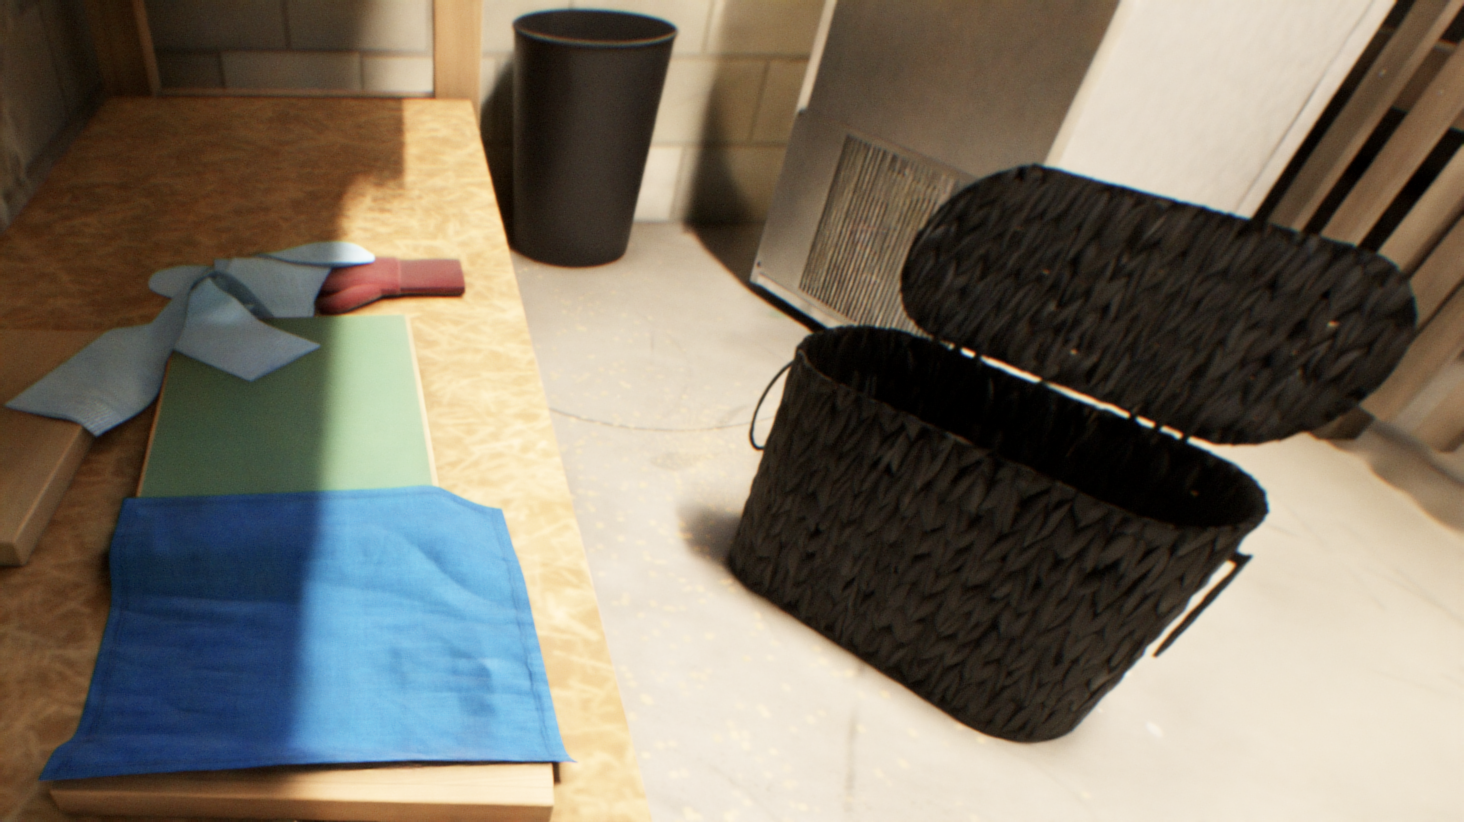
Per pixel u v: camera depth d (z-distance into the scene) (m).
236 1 1.384
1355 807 0.749
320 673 0.456
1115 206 0.716
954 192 1.077
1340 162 1.128
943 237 0.792
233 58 1.440
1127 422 0.709
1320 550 0.998
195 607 0.489
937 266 0.793
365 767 0.392
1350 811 0.746
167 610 0.487
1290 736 0.804
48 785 0.405
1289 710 0.826
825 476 0.793
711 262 1.539
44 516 0.535
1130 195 0.710
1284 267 0.652
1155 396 0.697
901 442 0.722
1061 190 0.738
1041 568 0.682
